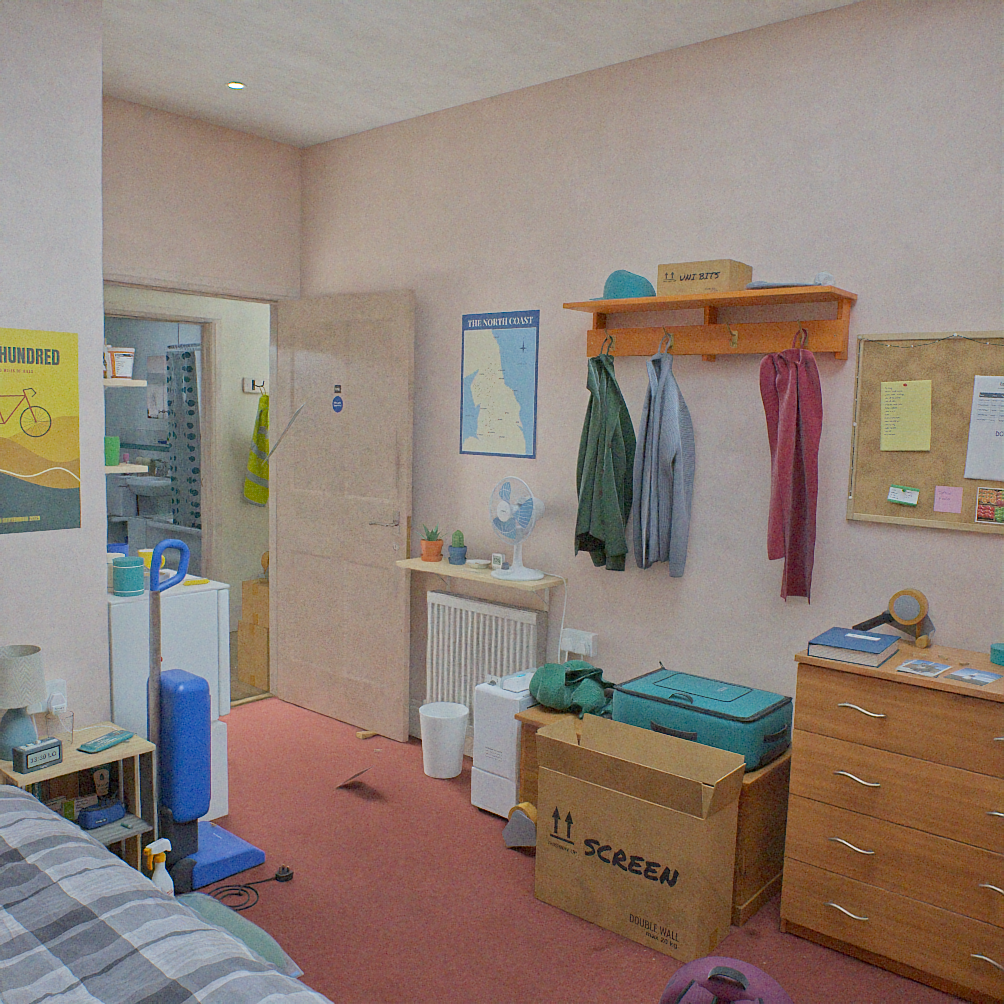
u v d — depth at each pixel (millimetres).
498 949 2561
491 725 3374
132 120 3871
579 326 3516
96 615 2860
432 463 4078
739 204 3058
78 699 2837
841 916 2538
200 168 4136
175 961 1561
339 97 3777
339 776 3756
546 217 3584
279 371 4537
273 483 4673
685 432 3158
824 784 2550
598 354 3367
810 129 2883
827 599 2949
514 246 3698
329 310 4270
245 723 4352
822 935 2607
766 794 2765
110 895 1771
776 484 2871
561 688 3172
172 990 1487
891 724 2419
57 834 2022
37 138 2594
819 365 2917
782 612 3052
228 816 3352
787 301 2911
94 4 2677
